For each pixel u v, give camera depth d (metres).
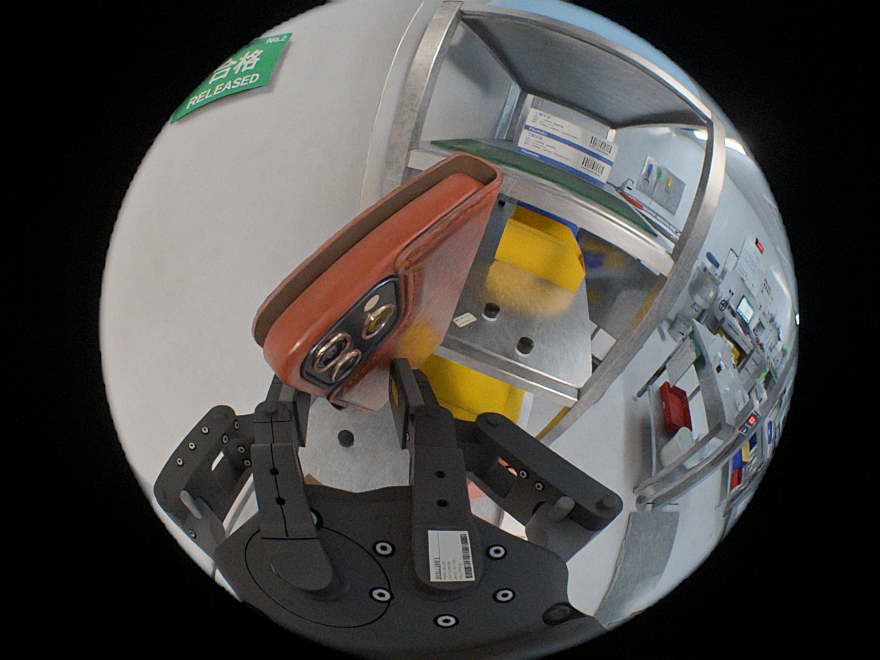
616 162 2.319
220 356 0.265
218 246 0.210
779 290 1.490
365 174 0.422
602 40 0.120
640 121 0.509
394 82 0.324
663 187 2.204
